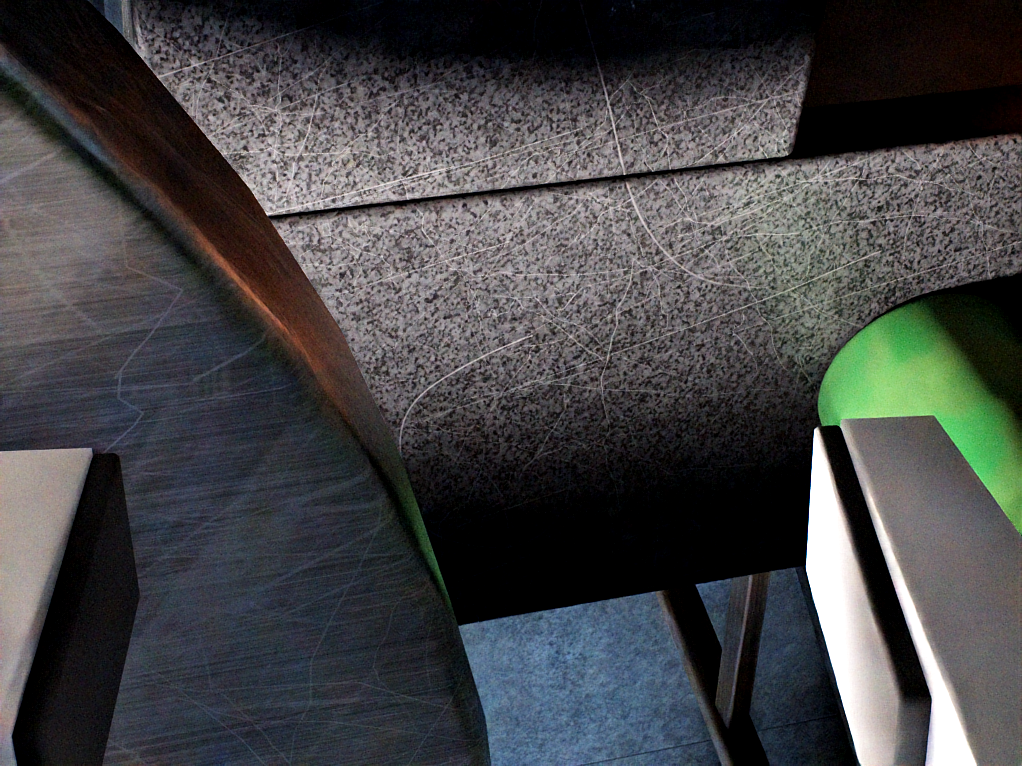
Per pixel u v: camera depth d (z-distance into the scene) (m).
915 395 1.092
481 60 0.933
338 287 1.004
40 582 0.129
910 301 1.132
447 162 0.969
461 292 1.030
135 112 0.257
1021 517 1.026
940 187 1.079
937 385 1.088
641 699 2.136
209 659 0.308
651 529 1.210
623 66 0.959
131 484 0.277
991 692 0.115
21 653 0.122
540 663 2.039
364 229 0.983
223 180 0.283
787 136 1.021
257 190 0.947
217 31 0.880
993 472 1.048
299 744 0.329
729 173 1.028
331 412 0.281
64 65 0.243
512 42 0.931
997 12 1.185
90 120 0.240
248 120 0.918
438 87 0.936
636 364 1.106
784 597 2.082
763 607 1.674
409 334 1.040
